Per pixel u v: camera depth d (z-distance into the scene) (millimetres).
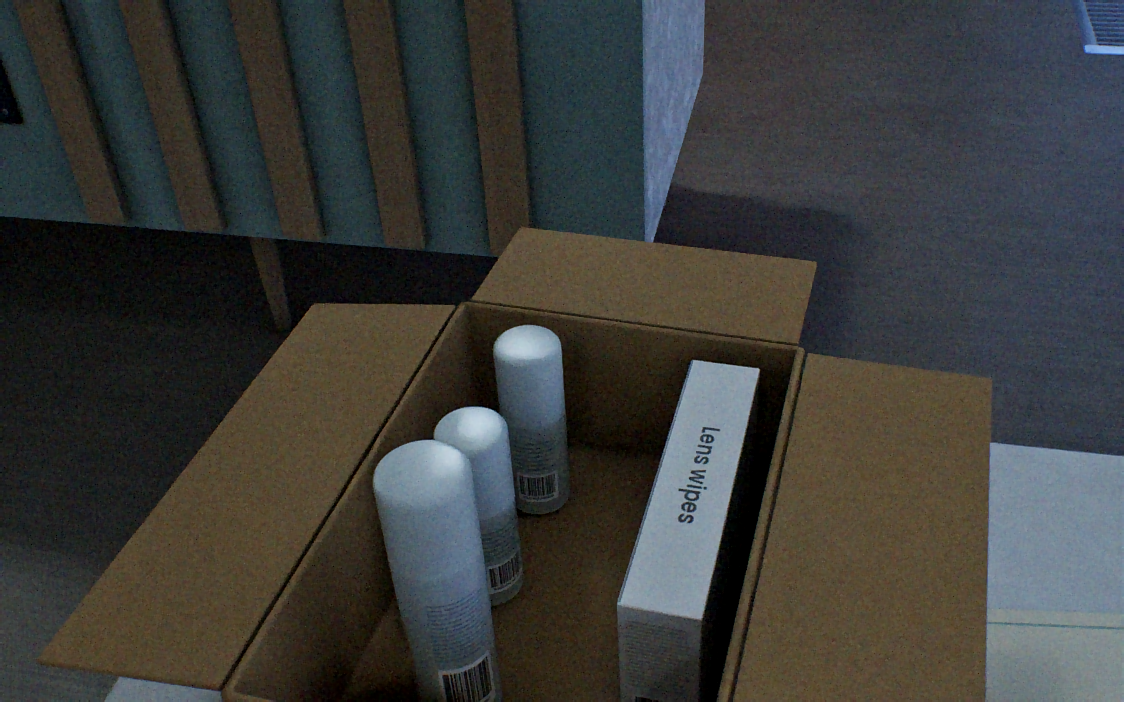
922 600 420
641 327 555
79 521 1649
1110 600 521
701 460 487
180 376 1898
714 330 552
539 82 1507
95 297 2090
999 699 483
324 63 1558
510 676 499
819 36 2829
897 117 2483
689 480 479
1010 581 532
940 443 484
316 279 2102
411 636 442
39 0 1570
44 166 1772
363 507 490
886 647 405
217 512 482
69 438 1790
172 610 440
